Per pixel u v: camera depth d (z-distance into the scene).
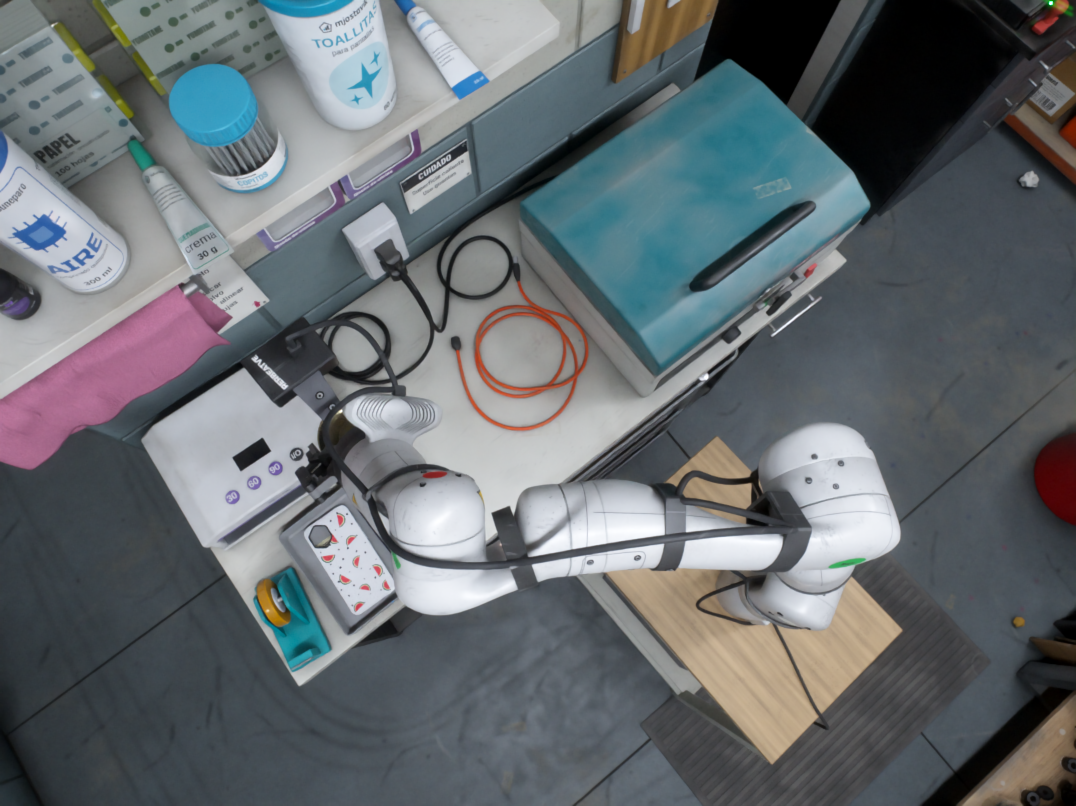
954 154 2.222
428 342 1.182
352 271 1.186
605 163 1.106
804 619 0.917
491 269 1.275
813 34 1.954
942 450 2.148
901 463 2.138
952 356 2.226
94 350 0.656
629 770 1.922
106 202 0.628
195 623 2.026
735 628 1.224
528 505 0.537
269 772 1.925
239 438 1.093
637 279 1.046
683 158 1.099
